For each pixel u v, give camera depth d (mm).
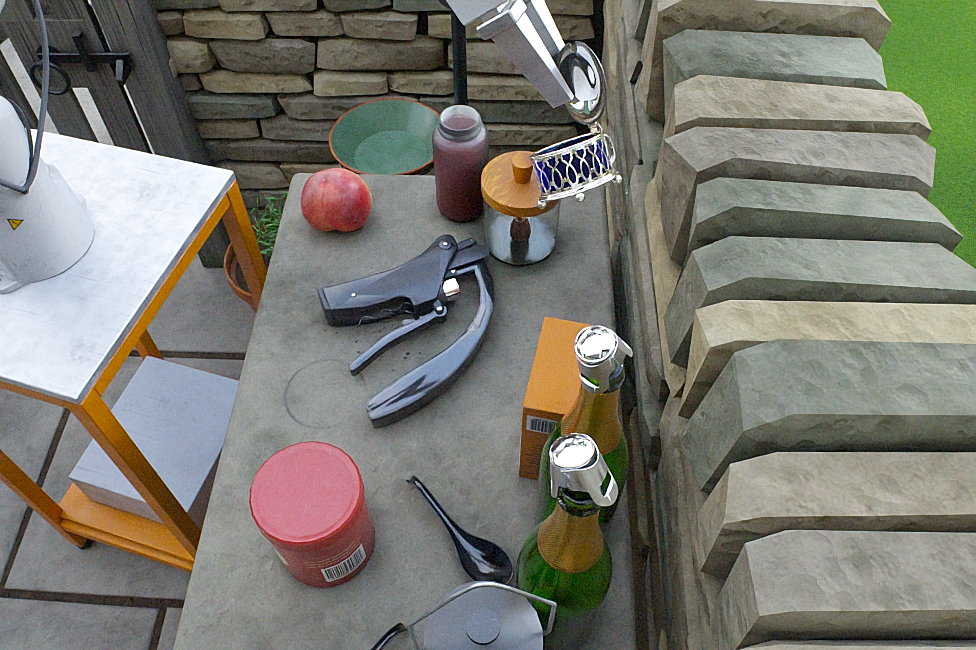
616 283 1188
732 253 704
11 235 991
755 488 584
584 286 1038
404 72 1688
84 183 1158
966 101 2419
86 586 1584
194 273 2074
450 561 822
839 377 594
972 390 587
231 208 1197
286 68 1665
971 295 675
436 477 878
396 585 807
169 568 1608
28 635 1525
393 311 984
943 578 515
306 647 770
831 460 584
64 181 1074
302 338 989
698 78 834
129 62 1558
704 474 688
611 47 1351
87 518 1510
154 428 1513
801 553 520
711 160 765
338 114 1757
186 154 1766
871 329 654
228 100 1731
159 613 1560
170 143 1742
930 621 509
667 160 819
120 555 1624
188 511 1416
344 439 906
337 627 782
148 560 1618
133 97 1642
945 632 520
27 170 960
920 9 2720
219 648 769
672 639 782
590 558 606
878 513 568
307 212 1053
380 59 1648
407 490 869
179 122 1700
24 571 1601
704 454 684
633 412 1055
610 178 615
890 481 577
